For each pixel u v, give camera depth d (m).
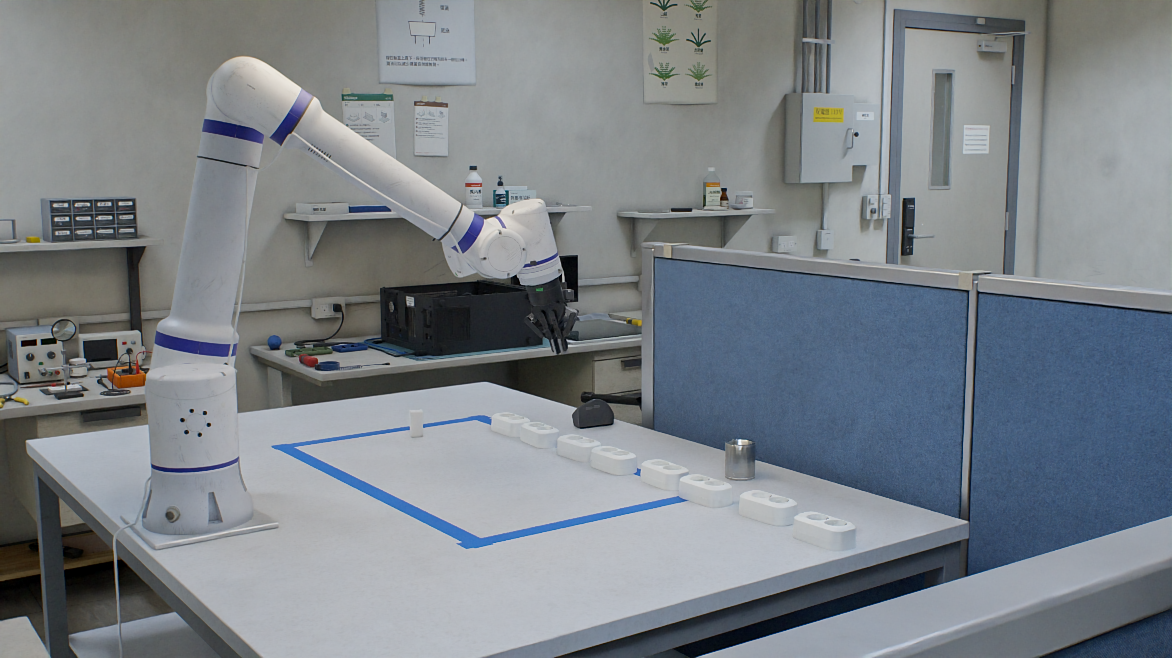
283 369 4.234
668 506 2.383
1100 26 6.526
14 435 3.802
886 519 2.291
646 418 3.199
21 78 3.928
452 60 4.772
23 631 1.780
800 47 5.785
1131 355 2.039
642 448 2.854
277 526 2.256
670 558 2.076
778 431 2.780
